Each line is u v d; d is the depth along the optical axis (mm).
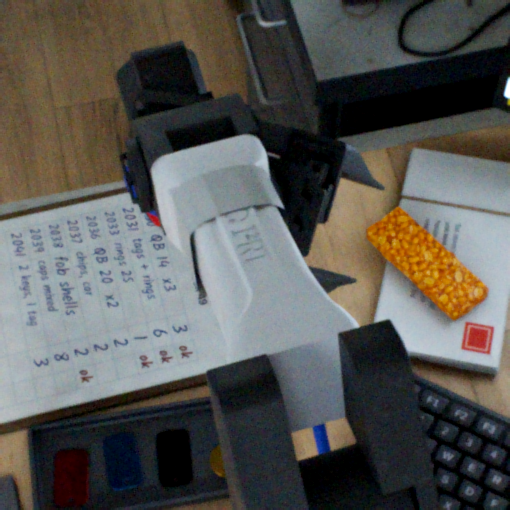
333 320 578
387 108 1302
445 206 1151
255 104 1796
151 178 715
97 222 1163
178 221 682
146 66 794
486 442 1021
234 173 671
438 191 1161
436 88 1293
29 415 1059
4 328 1104
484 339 1076
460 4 1252
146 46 2373
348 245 1149
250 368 555
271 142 910
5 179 2212
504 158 1198
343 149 873
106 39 2384
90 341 1095
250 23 1678
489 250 1124
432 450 1014
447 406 1038
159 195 698
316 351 573
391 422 561
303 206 873
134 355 1087
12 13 2426
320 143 885
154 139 711
